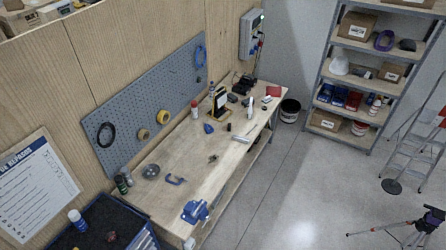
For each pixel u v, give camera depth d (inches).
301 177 130.34
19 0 226.25
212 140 100.95
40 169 61.16
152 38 78.61
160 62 84.83
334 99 138.65
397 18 112.29
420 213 116.33
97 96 68.78
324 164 135.58
